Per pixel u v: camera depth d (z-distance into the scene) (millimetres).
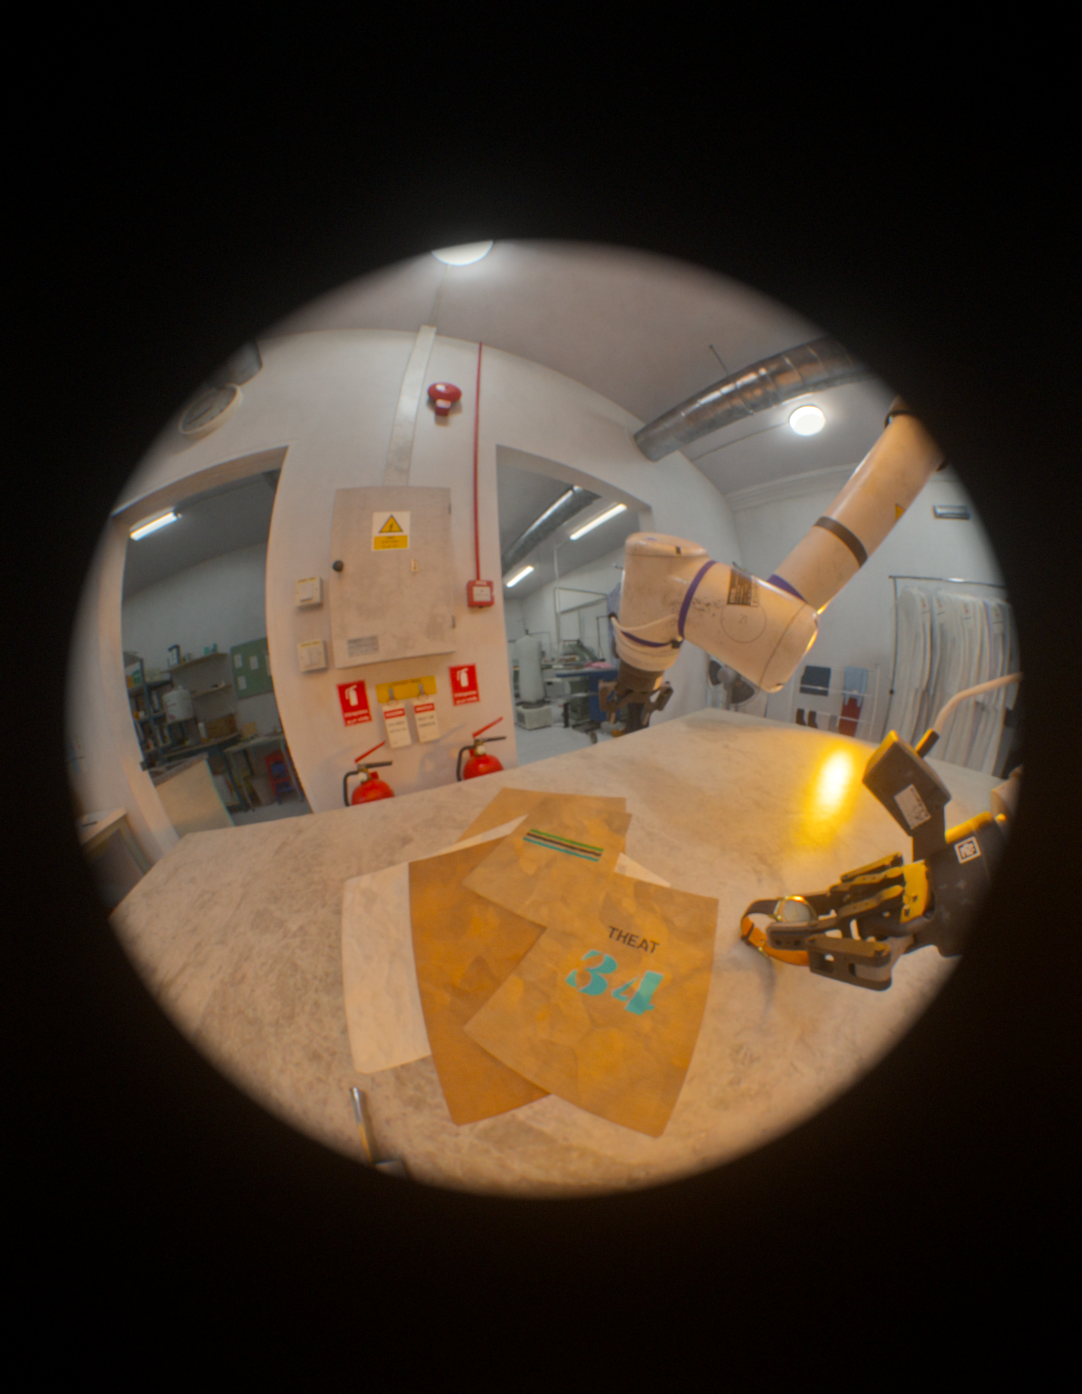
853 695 1118
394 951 149
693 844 274
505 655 861
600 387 680
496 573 777
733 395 363
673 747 606
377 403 339
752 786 369
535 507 2251
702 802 359
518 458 729
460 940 173
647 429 825
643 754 585
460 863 279
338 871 237
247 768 1620
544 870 265
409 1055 61
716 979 106
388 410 376
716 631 190
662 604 227
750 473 1146
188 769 471
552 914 202
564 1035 89
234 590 1207
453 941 171
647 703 410
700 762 502
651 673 331
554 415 680
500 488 1827
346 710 619
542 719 3828
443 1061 62
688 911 181
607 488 968
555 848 302
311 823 330
